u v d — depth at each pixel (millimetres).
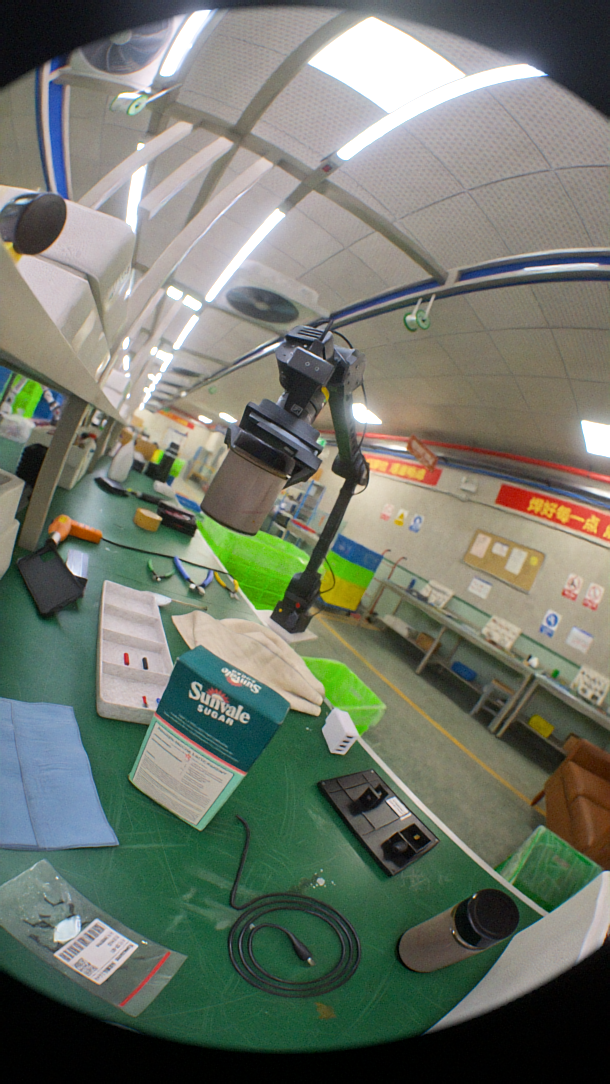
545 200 631
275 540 2517
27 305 106
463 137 533
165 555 965
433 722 2256
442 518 4572
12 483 376
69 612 448
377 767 426
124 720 311
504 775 1627
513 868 419
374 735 1788
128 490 1620
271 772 343
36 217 74
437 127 542
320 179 508
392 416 5033
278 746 401
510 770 1715
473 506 4188
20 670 278
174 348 2567
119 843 160
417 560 4697
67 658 353
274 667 560
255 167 449
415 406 4234
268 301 1385
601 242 598
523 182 613
